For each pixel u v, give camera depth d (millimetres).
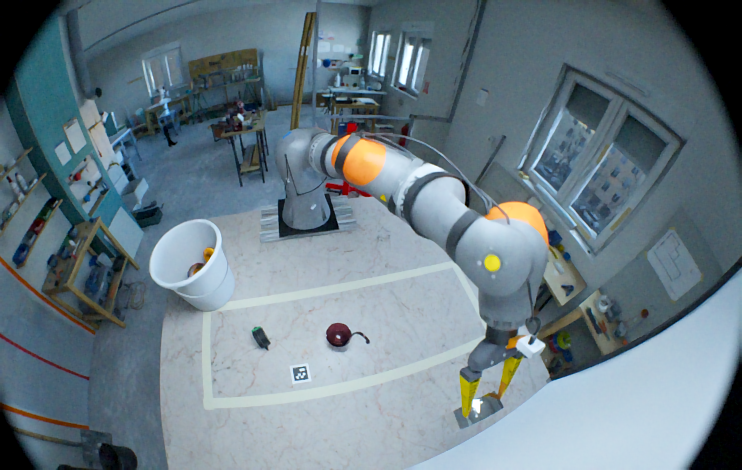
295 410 606
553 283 1258
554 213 1534
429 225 362
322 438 558
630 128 732
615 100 726
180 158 3153
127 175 2106
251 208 2451
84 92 754
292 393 642
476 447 471
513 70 1471
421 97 3110
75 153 825
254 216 1126
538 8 827
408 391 686
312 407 621
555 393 528
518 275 246
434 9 1997
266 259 967
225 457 449
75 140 785
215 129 3348
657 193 609
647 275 726
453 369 744
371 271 992
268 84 4508
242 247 992
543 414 437
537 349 258
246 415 563
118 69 2318
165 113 3340
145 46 2343
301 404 623
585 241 1355
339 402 644
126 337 1270
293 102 2007
